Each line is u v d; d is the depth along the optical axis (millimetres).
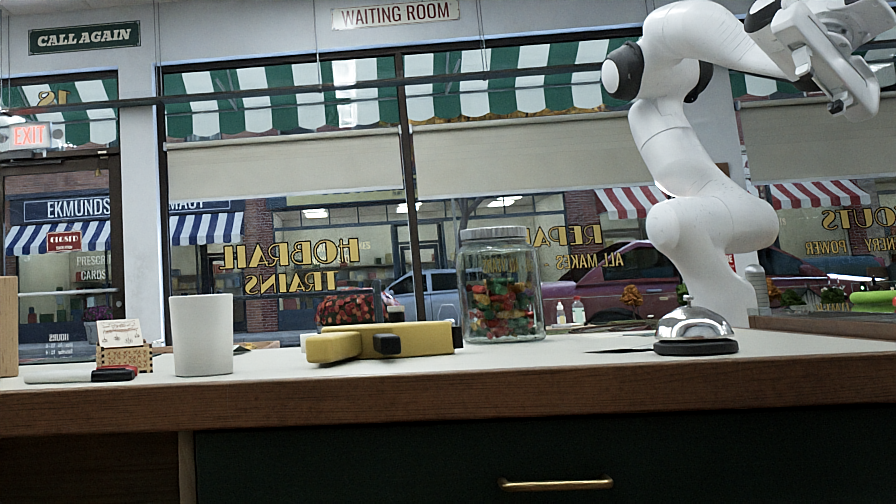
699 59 1882
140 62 7477
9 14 7626
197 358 1156
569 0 7161
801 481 998
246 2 7464
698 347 1066
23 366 1584
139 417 1070
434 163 7162
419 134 7223
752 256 6669
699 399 1004
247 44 7400
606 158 7018
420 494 1040
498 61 8352
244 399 1060
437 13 7260
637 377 1016
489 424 1045
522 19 7177
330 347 1189
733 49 1823
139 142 7357
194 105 8877
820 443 1002
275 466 1064
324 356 1186
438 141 7193
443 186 7122
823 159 6834
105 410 1076
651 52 1982
